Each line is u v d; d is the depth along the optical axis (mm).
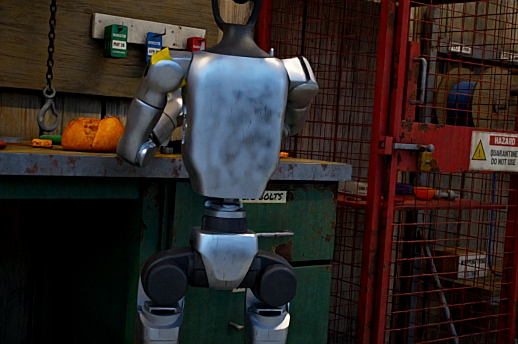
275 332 1777
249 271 1709
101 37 2388
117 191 1873
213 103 1647
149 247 1925
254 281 1731
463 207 2646
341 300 3144
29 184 1743
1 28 2223
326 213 2223
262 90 1668
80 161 1752
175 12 2551
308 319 2214
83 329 2230
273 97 1677
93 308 2188
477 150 2573
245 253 1696
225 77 1649
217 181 1668
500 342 2792
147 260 1723
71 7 2341
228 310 2047
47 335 2328
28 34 2270
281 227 2130
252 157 1679
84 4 2364
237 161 1672
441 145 2466
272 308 1793
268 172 1693
